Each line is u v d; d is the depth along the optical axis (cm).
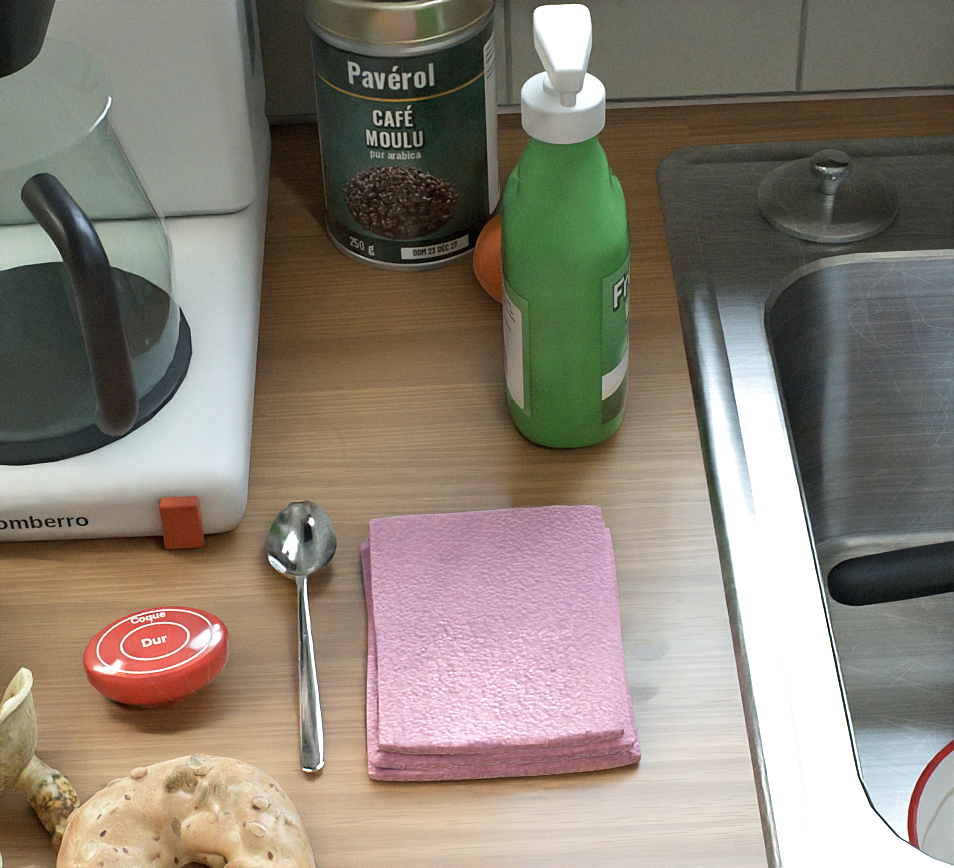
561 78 82.8
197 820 77.8
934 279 105.4
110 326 82.7
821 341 106.9
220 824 77.3
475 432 96.4
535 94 87.3
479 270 101.9
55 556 91.5
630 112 114.9
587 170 88.5
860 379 108.8
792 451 94.6
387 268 105.3
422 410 97.6
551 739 81.1
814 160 106.1
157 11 94.8
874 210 106.0
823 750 81.8
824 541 114.2
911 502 113.5
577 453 95.1
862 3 112.0
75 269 81.3
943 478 112.6
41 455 90.3
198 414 92.3
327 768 82.4
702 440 95.2
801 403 108.4
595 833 79.6
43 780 79.9
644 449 95.1
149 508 90.1
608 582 87.1
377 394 98.6
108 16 94.9
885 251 104.7
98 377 84.2
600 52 113.6
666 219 107.4
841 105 114.7
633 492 93.1
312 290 104.5
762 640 85.9
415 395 98.4
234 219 102.2
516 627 85.3
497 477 94.1
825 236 105.0
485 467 94.7
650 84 114.9
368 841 79.7
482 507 92.8
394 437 96.3
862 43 113.6
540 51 84.7
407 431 96.6
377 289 104.3
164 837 77.8
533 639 84.8
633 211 108.3
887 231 105.9
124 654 83.8
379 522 90.0
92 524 90.7
